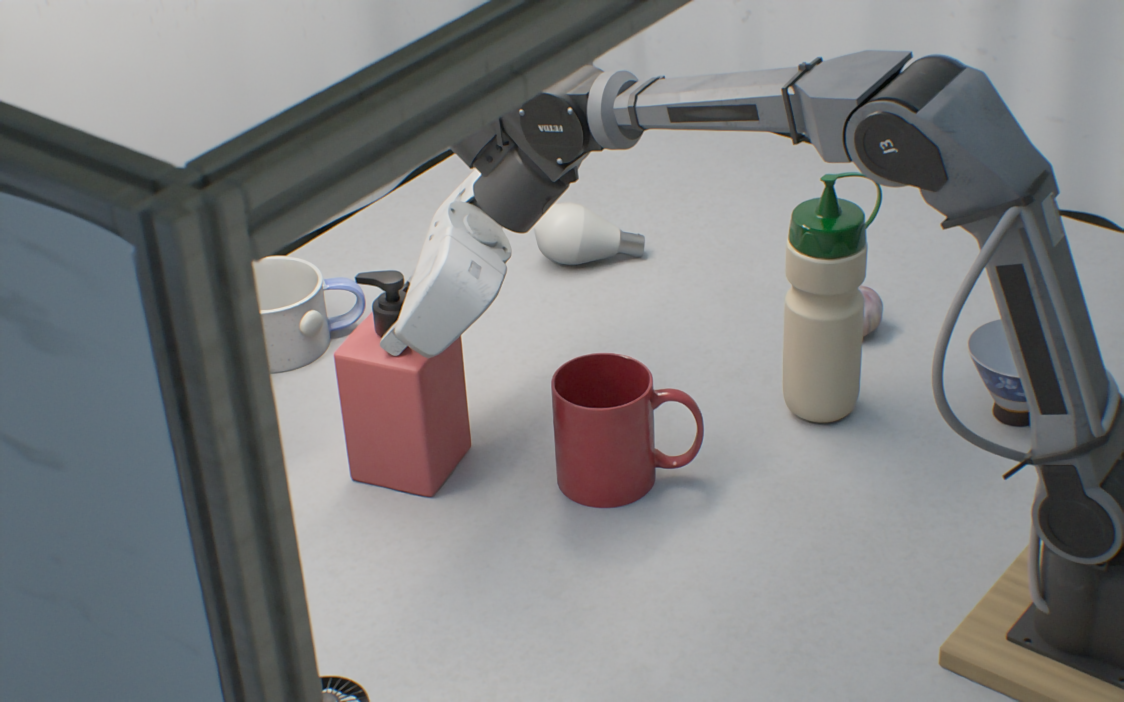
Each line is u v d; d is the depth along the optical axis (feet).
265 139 1.390
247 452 1.441
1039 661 4.343
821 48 6.440
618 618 4.614
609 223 5.967
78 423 1.425
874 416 5.264
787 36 6.549
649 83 4.355
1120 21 5.757
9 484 1.515
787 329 5.119
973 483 4.995
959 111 3.880
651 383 4.883
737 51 6.666
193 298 1.321
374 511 5.007
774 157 6.561
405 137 1.468
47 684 1.648
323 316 5.614
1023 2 5.935
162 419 1.341
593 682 4.432
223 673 1.548
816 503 4.953
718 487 5.028
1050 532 4.154
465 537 4.900
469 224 4.759
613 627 4.588
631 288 5.884
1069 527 4.120
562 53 1.586
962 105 3.895
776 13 6.536
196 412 1.381
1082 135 6.012
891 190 6.330
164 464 1.374
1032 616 4.450
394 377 4.850
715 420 5.281
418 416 4.891
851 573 4.715
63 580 1.548
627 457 4.895
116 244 1.272
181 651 1.508
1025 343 4.012
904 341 5.570
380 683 4.462
